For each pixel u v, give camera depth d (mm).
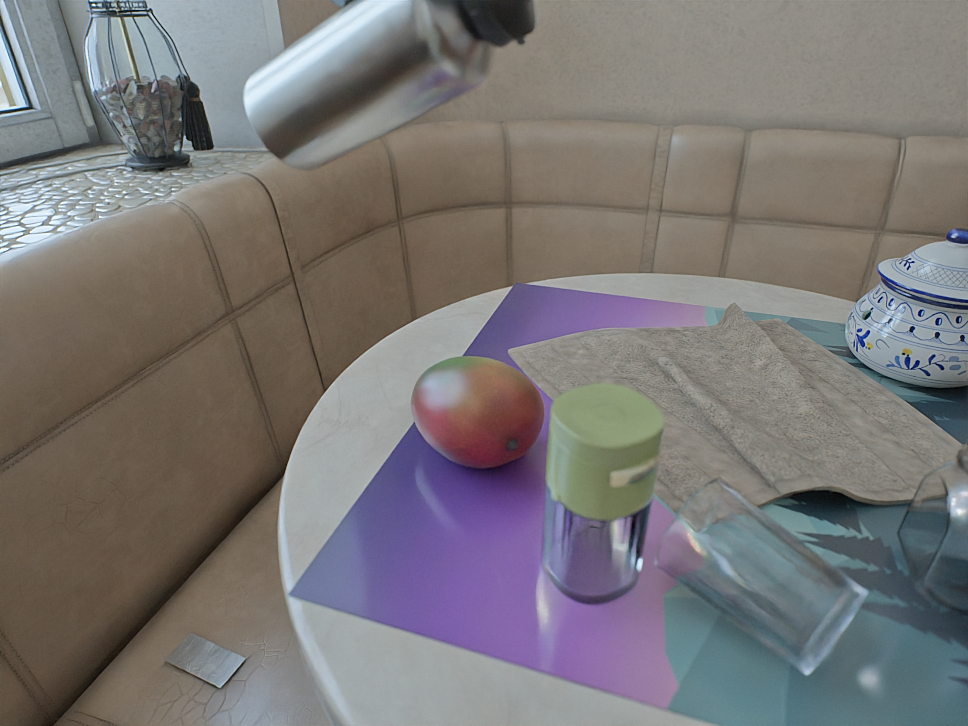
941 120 1147
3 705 597
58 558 640
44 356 614
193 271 789
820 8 1125
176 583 804
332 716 357
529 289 848
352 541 455
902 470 513
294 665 674
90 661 686
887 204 1144
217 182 862
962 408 597
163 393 755
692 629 389
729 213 1235
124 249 700
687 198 1243
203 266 807
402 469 524
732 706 347
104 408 687
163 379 757
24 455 609
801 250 1212
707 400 568
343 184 1084
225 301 849
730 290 844
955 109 1133
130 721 630
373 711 347
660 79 1262
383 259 1210
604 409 373
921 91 1136
